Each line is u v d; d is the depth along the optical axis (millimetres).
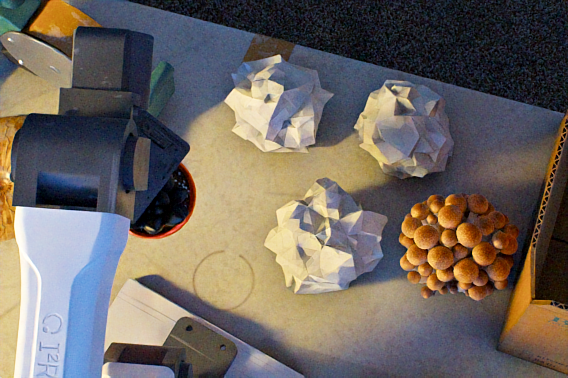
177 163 909
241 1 2119
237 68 1258
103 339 728
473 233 1078
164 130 908
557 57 2062
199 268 1185
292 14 2106
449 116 1231
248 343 1158
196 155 1226
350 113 1236
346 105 1239
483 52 2072
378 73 1250
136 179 721
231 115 1240
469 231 1078
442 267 1085
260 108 1157
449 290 1132
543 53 2063
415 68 2065
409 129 1147
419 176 1167
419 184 1207
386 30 2088
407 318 1160
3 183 1213
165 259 1189
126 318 1155
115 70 758
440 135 1148
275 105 1150
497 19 2093
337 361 1149
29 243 695
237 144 1229
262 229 1196
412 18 2101
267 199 1207
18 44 1166
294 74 1175
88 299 693
